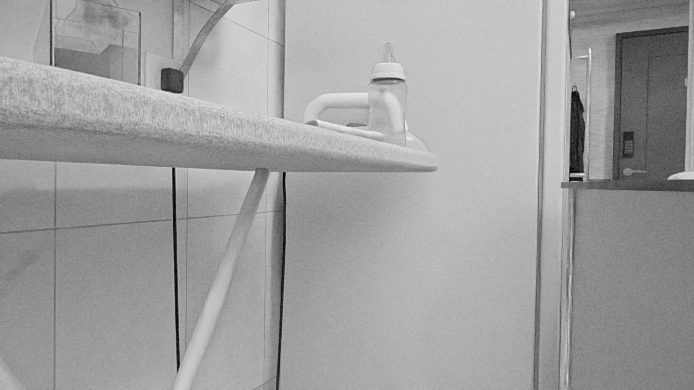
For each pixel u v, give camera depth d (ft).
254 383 3.589
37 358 2.136
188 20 2.909
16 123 0.659
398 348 3.290
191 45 2.936
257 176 2.244
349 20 3.428
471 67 3.060
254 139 1.096
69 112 0.704
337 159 1.503
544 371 2.896
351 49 3.423
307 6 3.575
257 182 2.228
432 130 3.174
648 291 1.502
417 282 3.228
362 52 3.386
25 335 2.088
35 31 2.098
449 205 3.129
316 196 3.557
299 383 3.635
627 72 12.710
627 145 12.652
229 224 3.292
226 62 3.228
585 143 4.018
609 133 13.047
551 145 2.868
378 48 3.334
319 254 3.550
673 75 12.271
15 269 2.045
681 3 12.320
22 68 0.656
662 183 1.288
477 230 3.053
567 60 2.911
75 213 2.283
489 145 3.017
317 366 3.566
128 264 2.559
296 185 3.631
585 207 2.128
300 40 3.604
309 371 3.596
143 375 2.664
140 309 2.635
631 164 12.689
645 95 12.539
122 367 2.539
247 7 3.417
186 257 2.937
